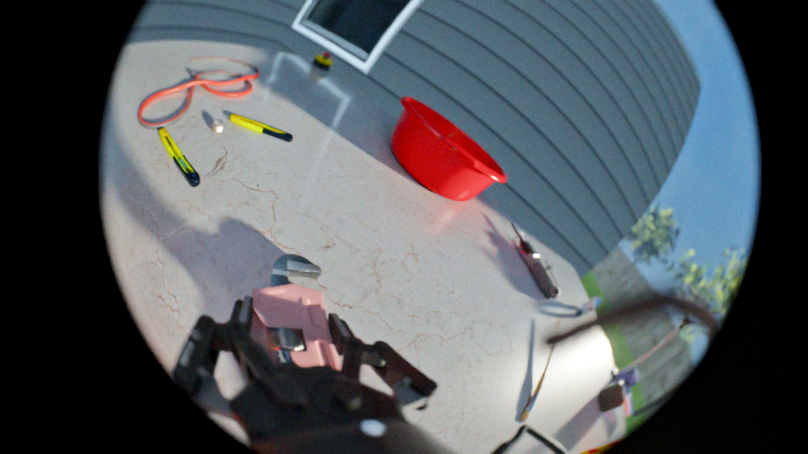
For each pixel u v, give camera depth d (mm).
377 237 250
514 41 686
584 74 636
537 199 857
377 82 885
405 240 281
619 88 588
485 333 203
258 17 638
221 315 52
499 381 131
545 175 818
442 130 723
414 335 157
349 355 67
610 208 755
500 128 816
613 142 674
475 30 712
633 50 479
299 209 197
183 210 71
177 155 81
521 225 758
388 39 798
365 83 899
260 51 442
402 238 281
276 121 277
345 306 144
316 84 546
